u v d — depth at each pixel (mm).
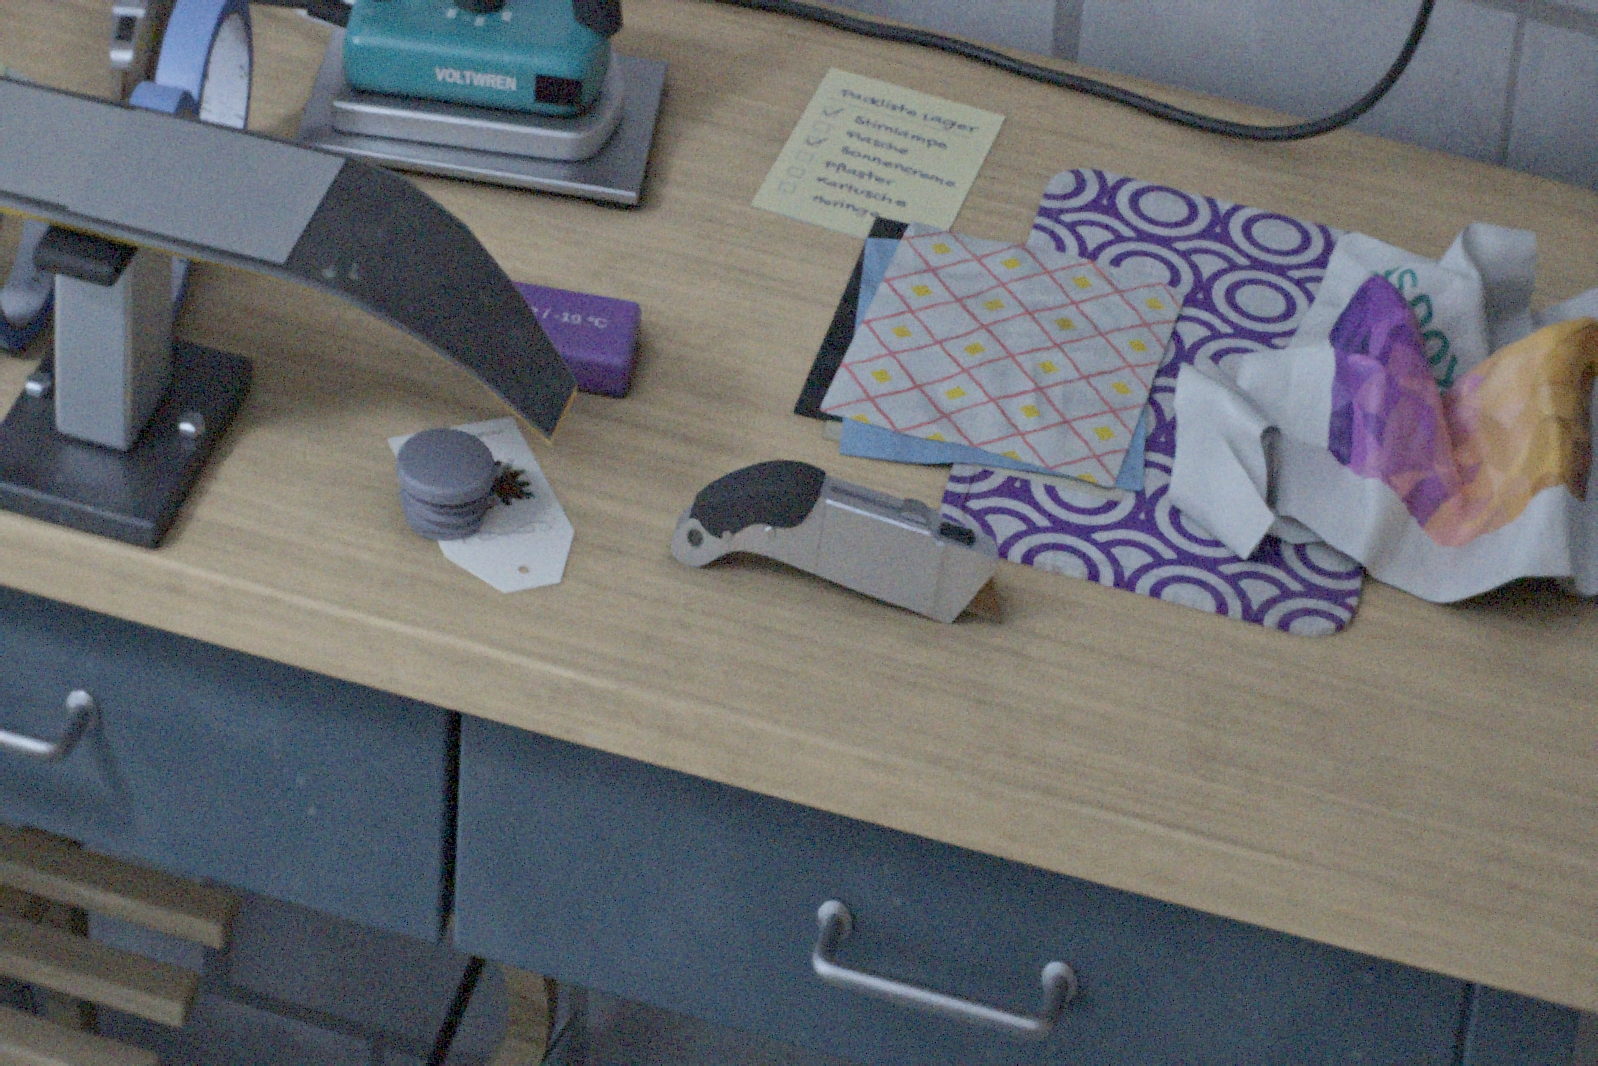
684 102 2327
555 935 2018
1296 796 1901
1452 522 2059
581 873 2001
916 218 2255
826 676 1936
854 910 1971
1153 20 2410
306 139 2231
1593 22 2345
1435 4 2364
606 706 1921
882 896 1964
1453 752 1938
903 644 1961
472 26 2237
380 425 2056
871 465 2072
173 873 2809
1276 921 1877
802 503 1964
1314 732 1939
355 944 2793
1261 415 2034
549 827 1996
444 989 2789
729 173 2273
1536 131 2376
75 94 2012
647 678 1921
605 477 2041
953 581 1967
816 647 1952
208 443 2014
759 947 1992
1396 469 2036
